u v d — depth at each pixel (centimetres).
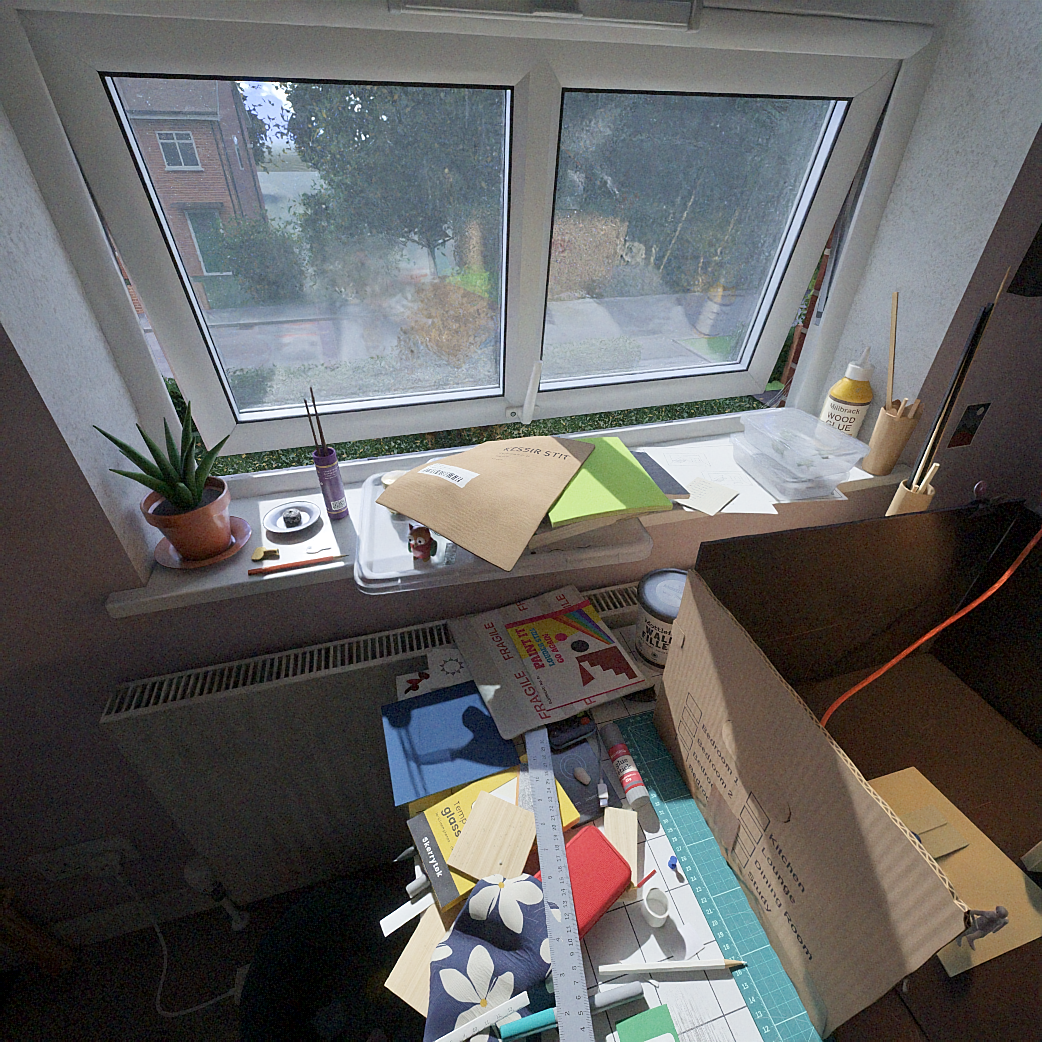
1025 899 53.1
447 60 66.3
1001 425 100.3
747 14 69.6
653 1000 47.8
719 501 85.7
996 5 71.2
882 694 73.2
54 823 89.6
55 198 61.1
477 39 65.7
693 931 51.7
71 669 73.8
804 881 44.6
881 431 90.8
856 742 67.3
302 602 78.3
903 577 66.8
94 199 67.2
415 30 62.6
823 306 102.4
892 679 75.3
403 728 67.1
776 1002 47.5
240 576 71.3
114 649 73.9
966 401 93.9
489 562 67.7
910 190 85.7
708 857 57.2
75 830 91.9
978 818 59.7
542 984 47.0
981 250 77.3
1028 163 71.2
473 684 72.7
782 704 44.0
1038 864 54.5
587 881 52.7
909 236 87.0
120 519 66.4
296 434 96.5
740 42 71.8
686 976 49.2
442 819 57.7
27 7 53.6
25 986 104.1
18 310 53.3
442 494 72.0
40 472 58.7
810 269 101.9
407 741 65.5
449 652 77.6
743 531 96.8
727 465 96.5
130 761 74.4
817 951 44.3
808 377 107.3
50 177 60.0
